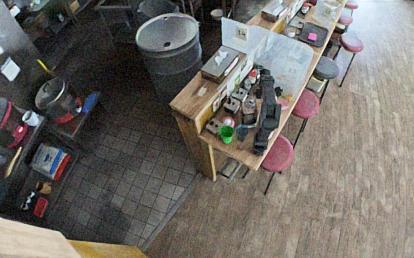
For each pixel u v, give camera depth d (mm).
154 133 2452
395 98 2392
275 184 2041
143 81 2877
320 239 1728
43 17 3067
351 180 1960
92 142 2468
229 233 1856
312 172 2056
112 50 3317
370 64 2720
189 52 2022
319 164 2089
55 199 1940
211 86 1294
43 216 1841
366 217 1753
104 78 2998
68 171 2080
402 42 2953
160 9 2590
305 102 1759
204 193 2066
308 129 2300
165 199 2066
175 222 1947
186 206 2016
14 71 1716
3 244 493
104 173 2254
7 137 1414
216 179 2126
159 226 1934
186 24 2074
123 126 2540
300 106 1742
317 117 2364
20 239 598
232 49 1445
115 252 1340
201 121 1286
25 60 1809
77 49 3482
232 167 2173
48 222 1999
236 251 1769
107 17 2781
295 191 1983
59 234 891
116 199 2098
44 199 1878
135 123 2545
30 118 1516
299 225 1819
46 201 1868
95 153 2389
